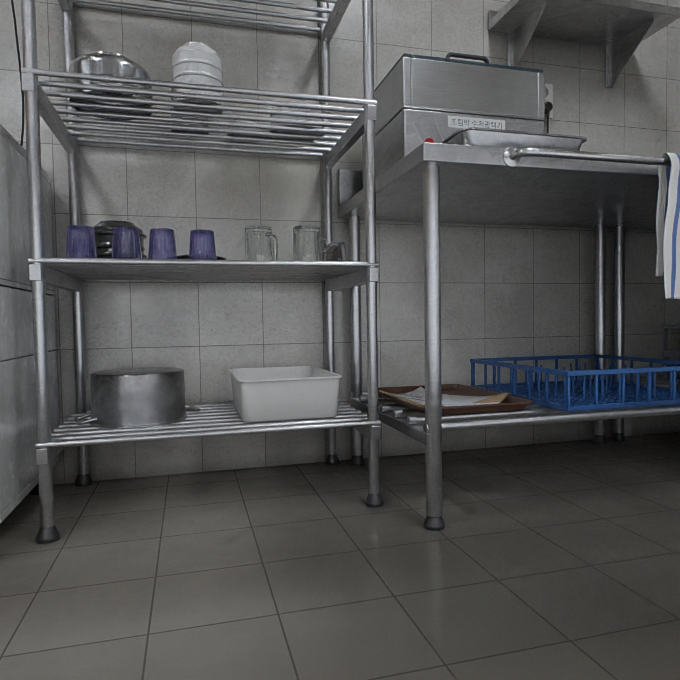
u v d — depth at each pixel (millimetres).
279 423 1409
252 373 1733
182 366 1746
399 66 1461
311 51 1818
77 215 1621
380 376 1920
